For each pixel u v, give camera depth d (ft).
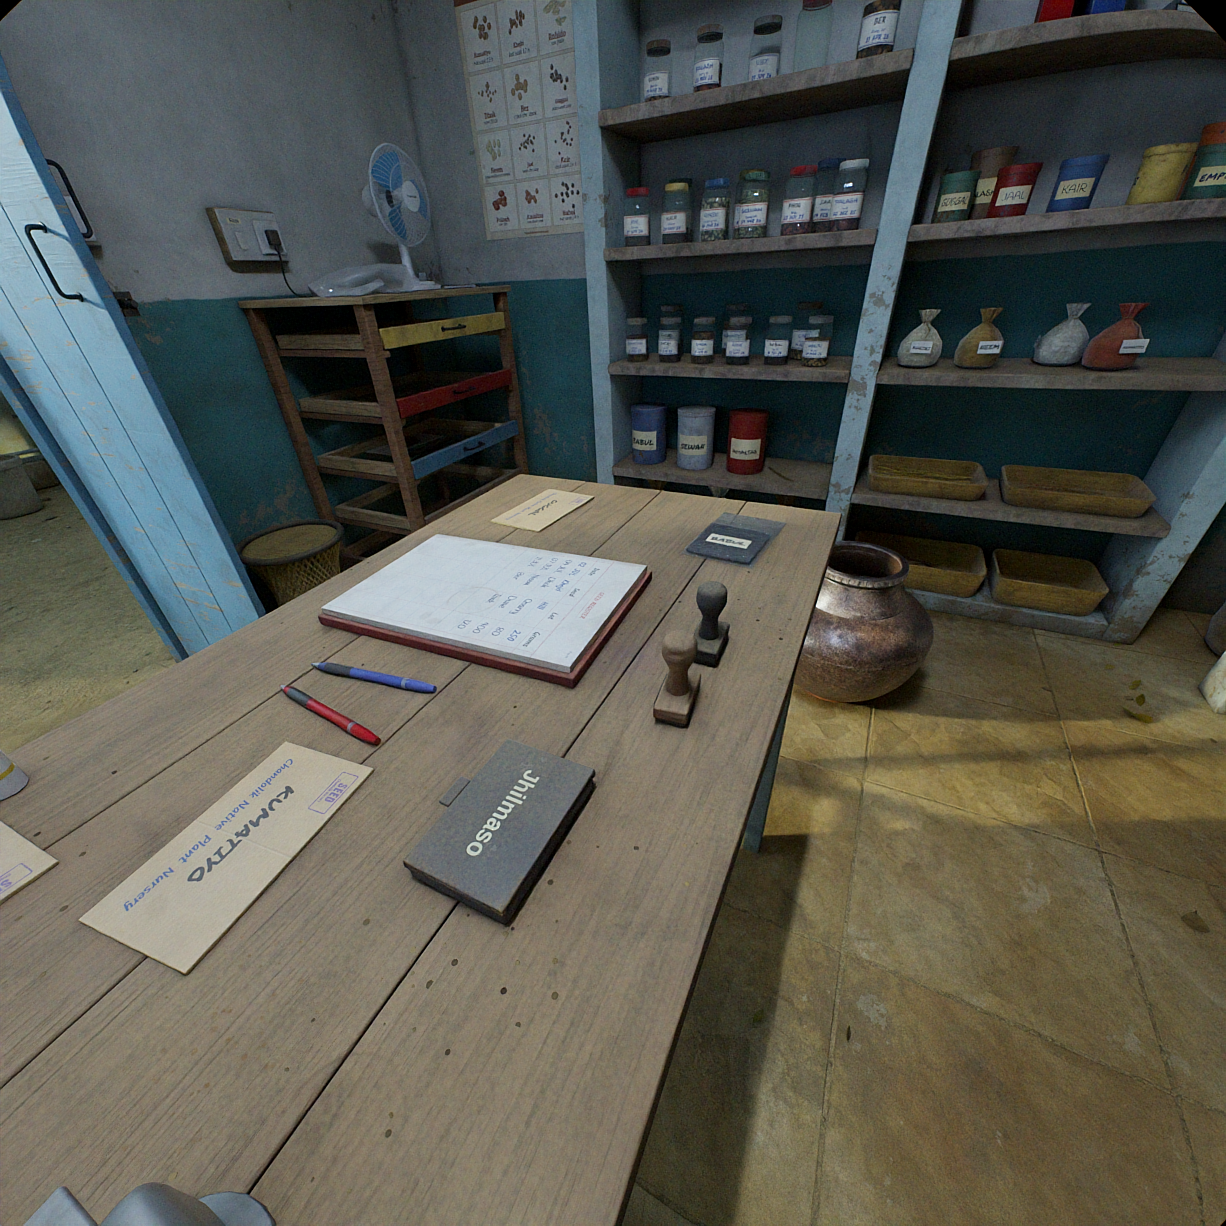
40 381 4.237
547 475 8.962
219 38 5.053
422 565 2.107
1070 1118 2.587
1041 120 4.717
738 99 4.699
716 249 5.336
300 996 0.903
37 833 1.209
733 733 1.370
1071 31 3.770
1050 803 4.036
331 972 0.933
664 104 4.938
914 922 3.359
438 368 8.256
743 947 3.286
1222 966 3.097
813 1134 2.569
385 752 1.369
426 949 0.959
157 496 4.480
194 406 5.452
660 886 1.038
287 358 6.177
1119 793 4.086
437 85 6.664
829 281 5.929
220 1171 0.732
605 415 6.862
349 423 7.080
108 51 4.422
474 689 1.563
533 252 7.180
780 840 3.891
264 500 6.289
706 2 5.254
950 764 4.390
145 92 4.676
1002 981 3.069
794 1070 2.771
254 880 1.075
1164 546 5.043
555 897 1.029
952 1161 2.479
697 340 6.000
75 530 9.838
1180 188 4.438
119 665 6.113
